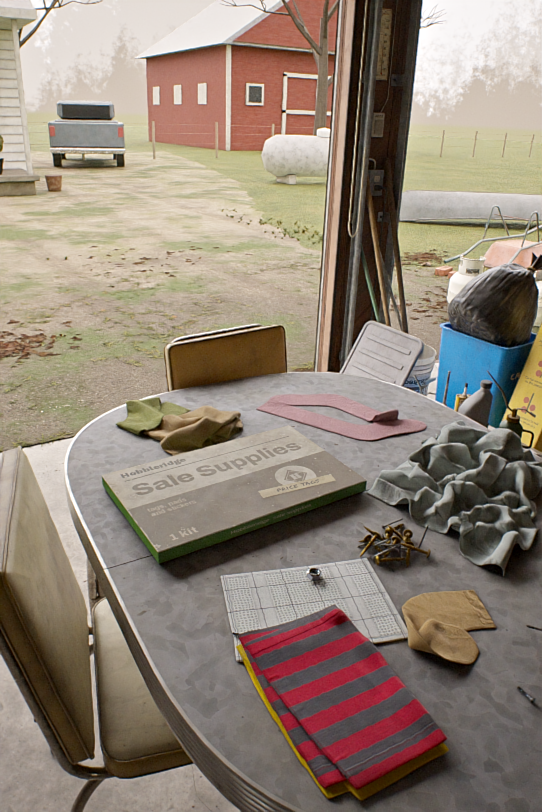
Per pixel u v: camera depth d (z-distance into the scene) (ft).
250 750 2.342
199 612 2.999
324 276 10.962
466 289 8.545
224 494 3.769
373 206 10.505
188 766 4.859
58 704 3.085
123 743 3.413
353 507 3.859
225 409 5.085
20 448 3.739
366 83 9.348
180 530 3.428
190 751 2.492
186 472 3.986
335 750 2.310
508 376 8.591
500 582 3.259
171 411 5.001
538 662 2.770
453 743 2.391
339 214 10.154
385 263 10.867
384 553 3.394
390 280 10.811
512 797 2.194
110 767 3.398
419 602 3.095
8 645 2.898
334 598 3.103
